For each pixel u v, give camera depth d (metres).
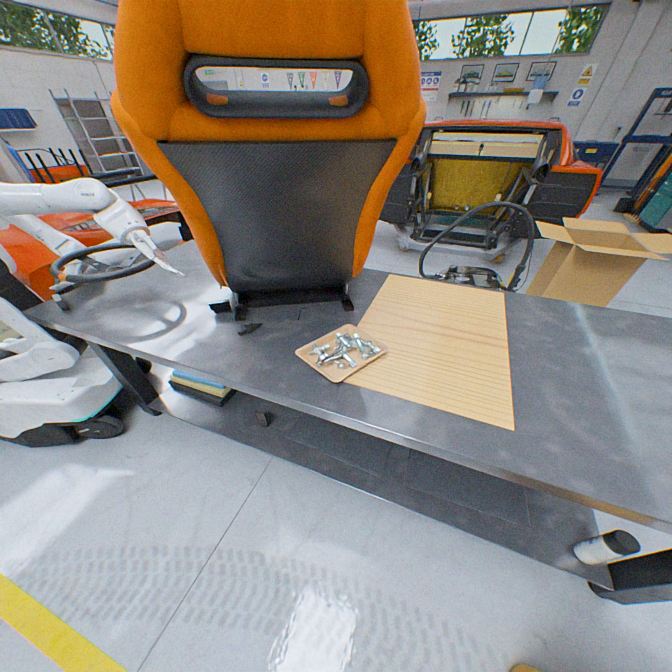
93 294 1.142
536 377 0.788
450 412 0.695
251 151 0.548
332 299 1.108
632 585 0.835
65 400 1.182
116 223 0.778
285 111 0.502
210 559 1.048
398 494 1.104
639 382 0.774
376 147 0.578
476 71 5.681
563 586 0.991
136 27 0.382
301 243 0.811
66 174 5.447
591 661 0.855
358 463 1.195
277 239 0.783
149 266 1.022
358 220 0.764
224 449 1.391
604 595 0.931
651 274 2.925
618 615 0.934
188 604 0.952
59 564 1.035
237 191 0.627
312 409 0.715
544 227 2.088
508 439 0.638
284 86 7.029
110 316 1.019
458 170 3.022
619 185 6.002
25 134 5.216
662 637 0.895
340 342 0.877
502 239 3.730
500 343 0.901
